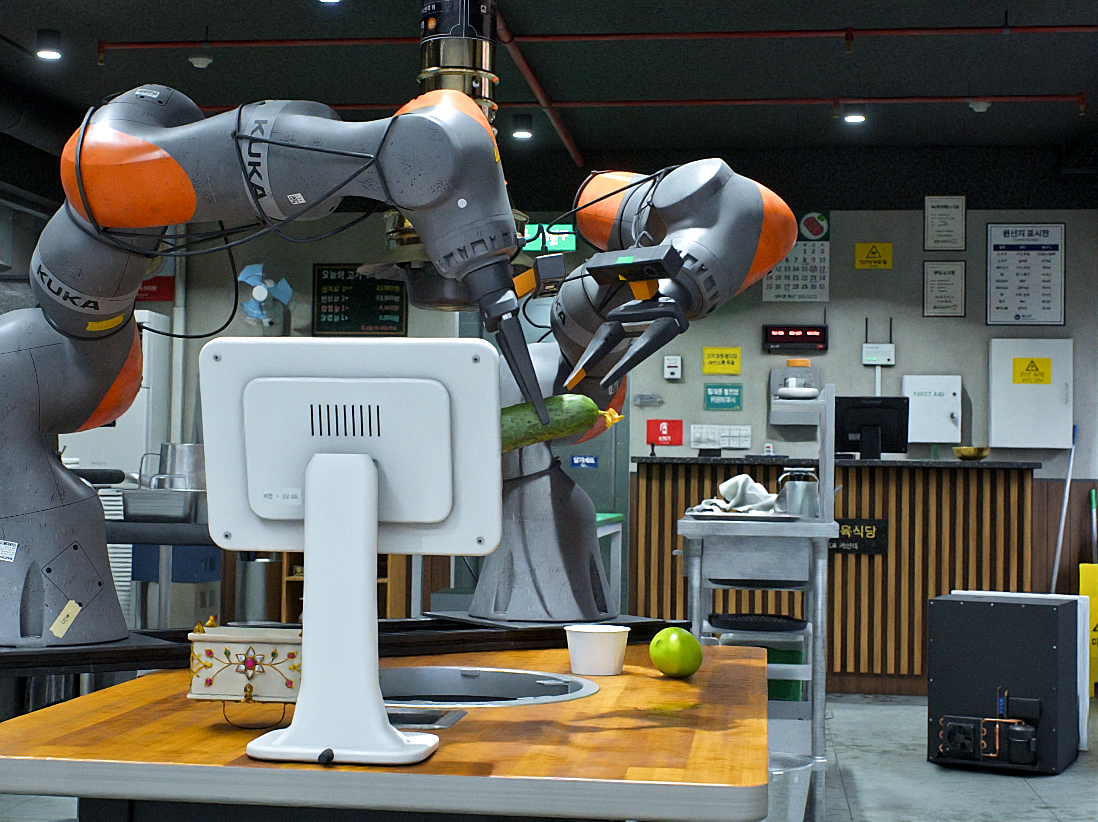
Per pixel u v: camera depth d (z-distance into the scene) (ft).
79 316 6.892
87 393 7.282
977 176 29.914
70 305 6.842
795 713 16.821
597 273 6.412
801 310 30.223
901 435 26.215
